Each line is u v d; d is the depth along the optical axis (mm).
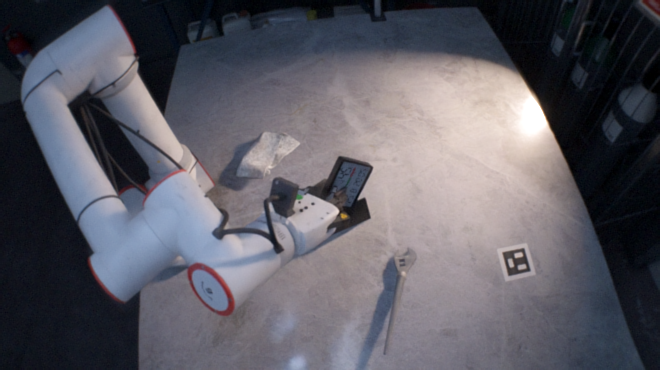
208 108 1305
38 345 1740
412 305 905
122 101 666
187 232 464
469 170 1091
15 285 1952
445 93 1255
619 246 1801
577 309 842
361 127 1202
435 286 924
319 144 1180
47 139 487
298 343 878
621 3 1518
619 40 1597
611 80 1741
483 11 2948
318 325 898
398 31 1448
